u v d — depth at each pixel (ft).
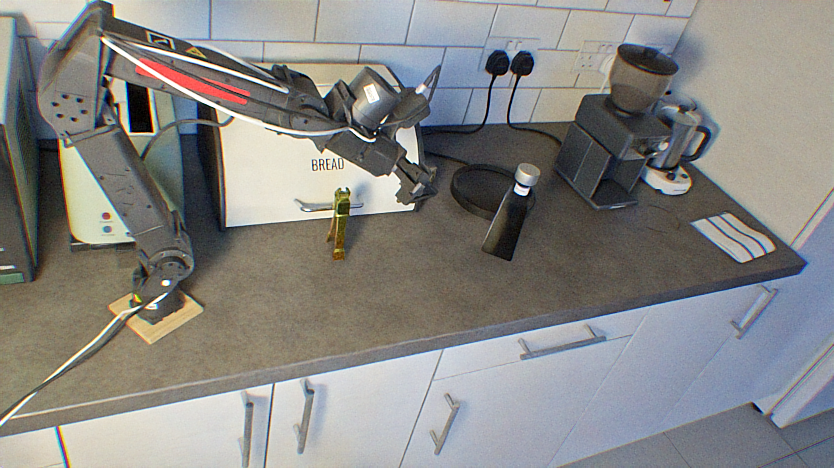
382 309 3.319
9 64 2.815
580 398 4.869
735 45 4.947
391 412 3.847
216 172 3.419
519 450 5.078
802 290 5.261
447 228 3.981
